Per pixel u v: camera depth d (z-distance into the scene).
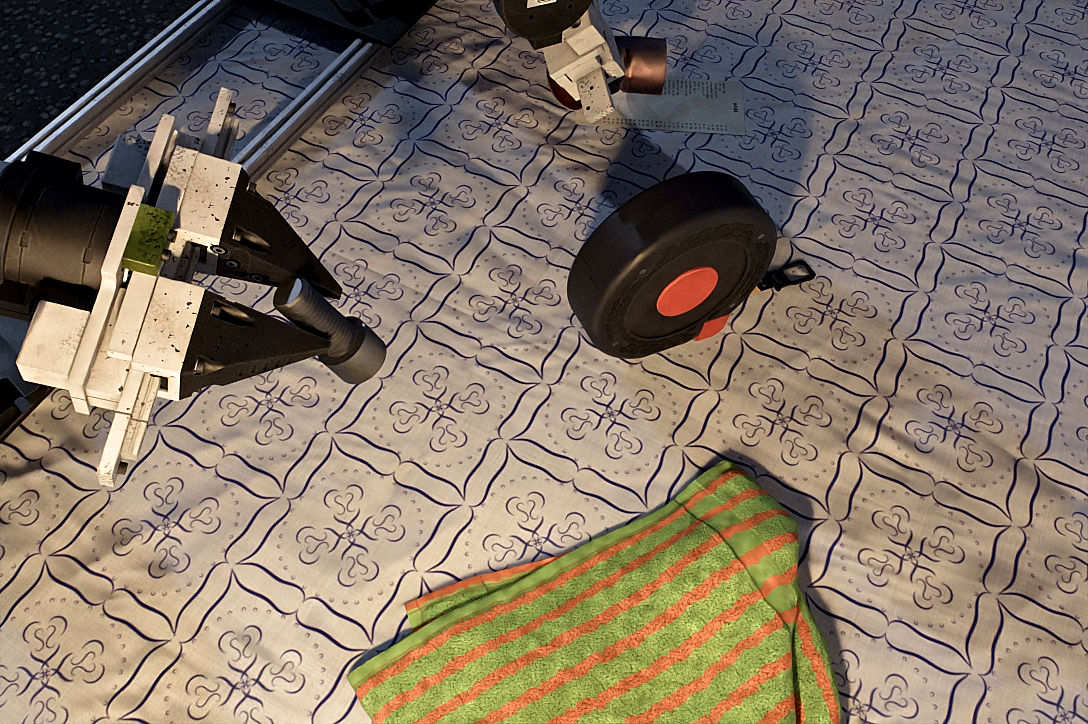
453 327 0.699
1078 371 0.682
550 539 0.604
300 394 0.664
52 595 0.580
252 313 0.414
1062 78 0.868
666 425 0.653
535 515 0.614
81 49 2.102
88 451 0.637
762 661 0.522
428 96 0.844
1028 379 0.678
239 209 0.423
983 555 0.601
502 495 0.622
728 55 0.880
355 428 0.649
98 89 0.816
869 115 0.835
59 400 0.660
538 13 0.507
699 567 0.553
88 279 0.385
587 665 0.529
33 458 0.634
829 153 0.807
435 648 0.544
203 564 0.592
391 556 0.597
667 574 0.559
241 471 0.630
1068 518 0.616
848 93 0.852
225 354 0.401
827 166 0.798
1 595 0.579
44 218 0.377
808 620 0.553
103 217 0.386
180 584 0.585
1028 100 0.849
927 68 0.873
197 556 0.595
